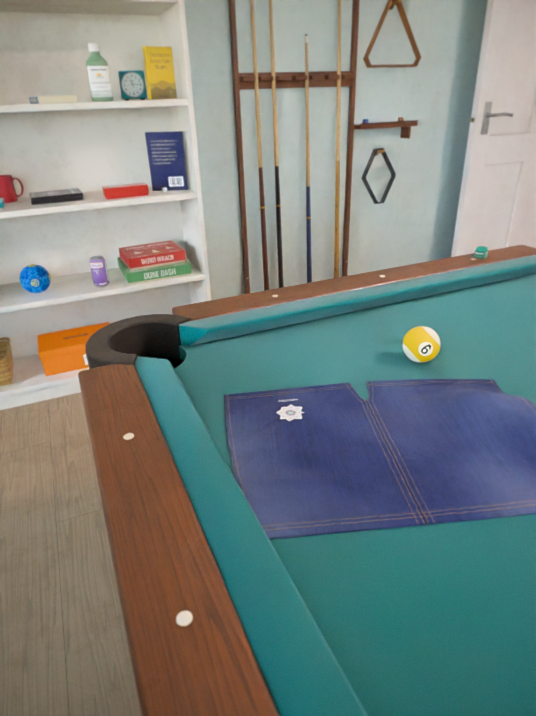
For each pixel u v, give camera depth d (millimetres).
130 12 1885
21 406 2113
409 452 584
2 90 1878
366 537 479
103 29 1924
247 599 381
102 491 491
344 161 2570
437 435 613
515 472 549
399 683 360
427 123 2671
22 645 1177
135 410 617
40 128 1976
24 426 1981
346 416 656
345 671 369
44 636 1195
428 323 917
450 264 1096
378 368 773
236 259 2558
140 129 2121
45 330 2315
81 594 1294
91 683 1095
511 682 358
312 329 910
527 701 347
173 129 2146
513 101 2558
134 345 870
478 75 2440
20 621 1232
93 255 2260
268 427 639
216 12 2059
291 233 2622
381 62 2429
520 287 1068
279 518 501
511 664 369
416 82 2547
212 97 2189
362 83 2435
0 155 1961
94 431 580
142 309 2460
